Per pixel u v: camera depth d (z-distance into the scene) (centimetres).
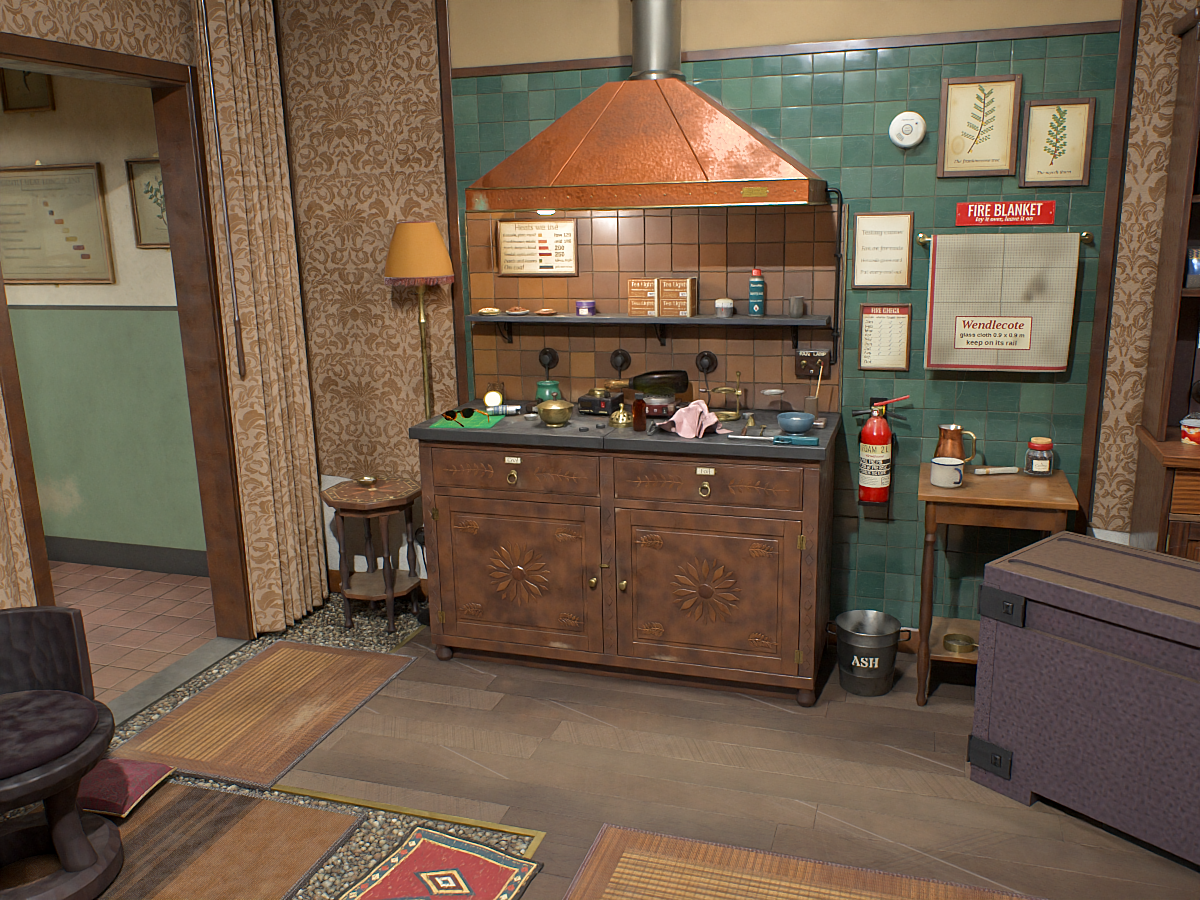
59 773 234.3
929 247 341.9
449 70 379.5
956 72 327.1
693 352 374.2
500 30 371.0
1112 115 316.0
